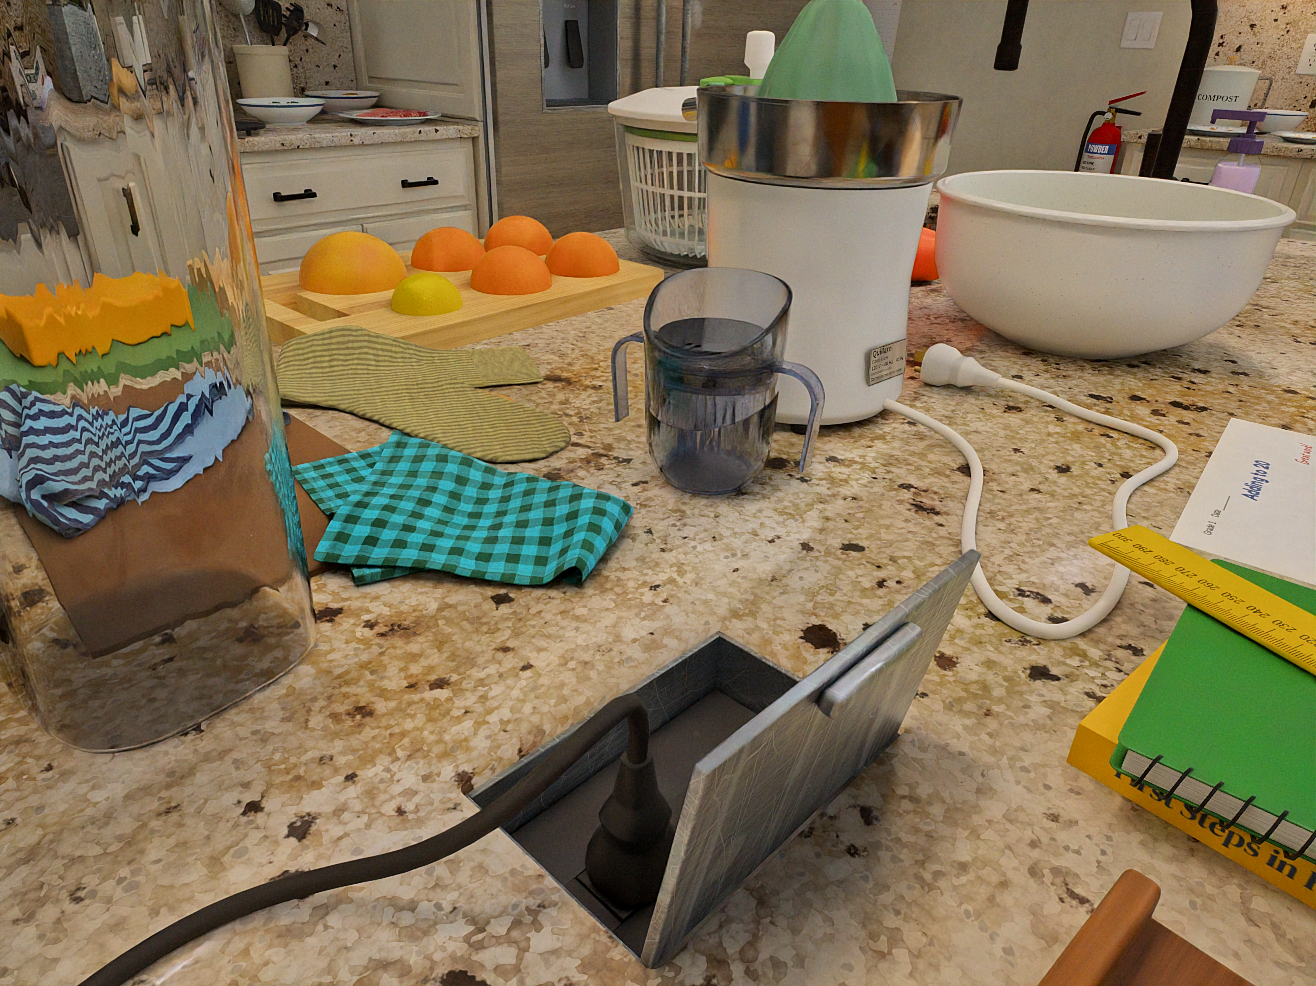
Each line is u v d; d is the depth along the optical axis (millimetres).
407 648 353
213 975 230
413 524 419
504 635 362
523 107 2330
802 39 494
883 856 269
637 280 819
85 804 279
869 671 226
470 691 331
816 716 229
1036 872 265
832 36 486
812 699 218
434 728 313
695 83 2751
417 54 2410
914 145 474
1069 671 351
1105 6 3097
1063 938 246
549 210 2510
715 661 379
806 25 494
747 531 444
